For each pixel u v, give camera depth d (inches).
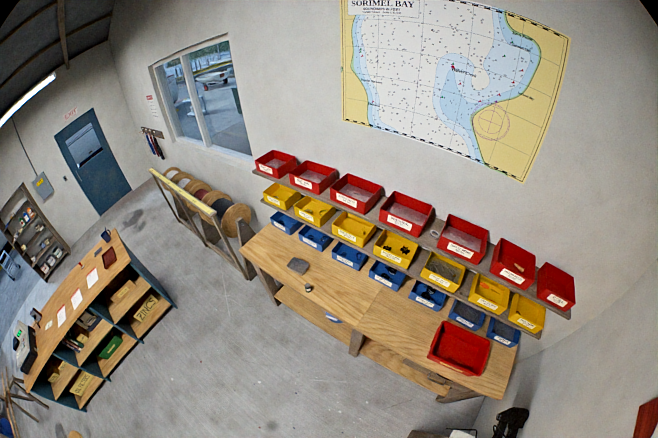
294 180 48.06
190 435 51.41
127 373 62.59
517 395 41.22
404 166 39.48
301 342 77.37
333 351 74.94
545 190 25.25
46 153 70.85
